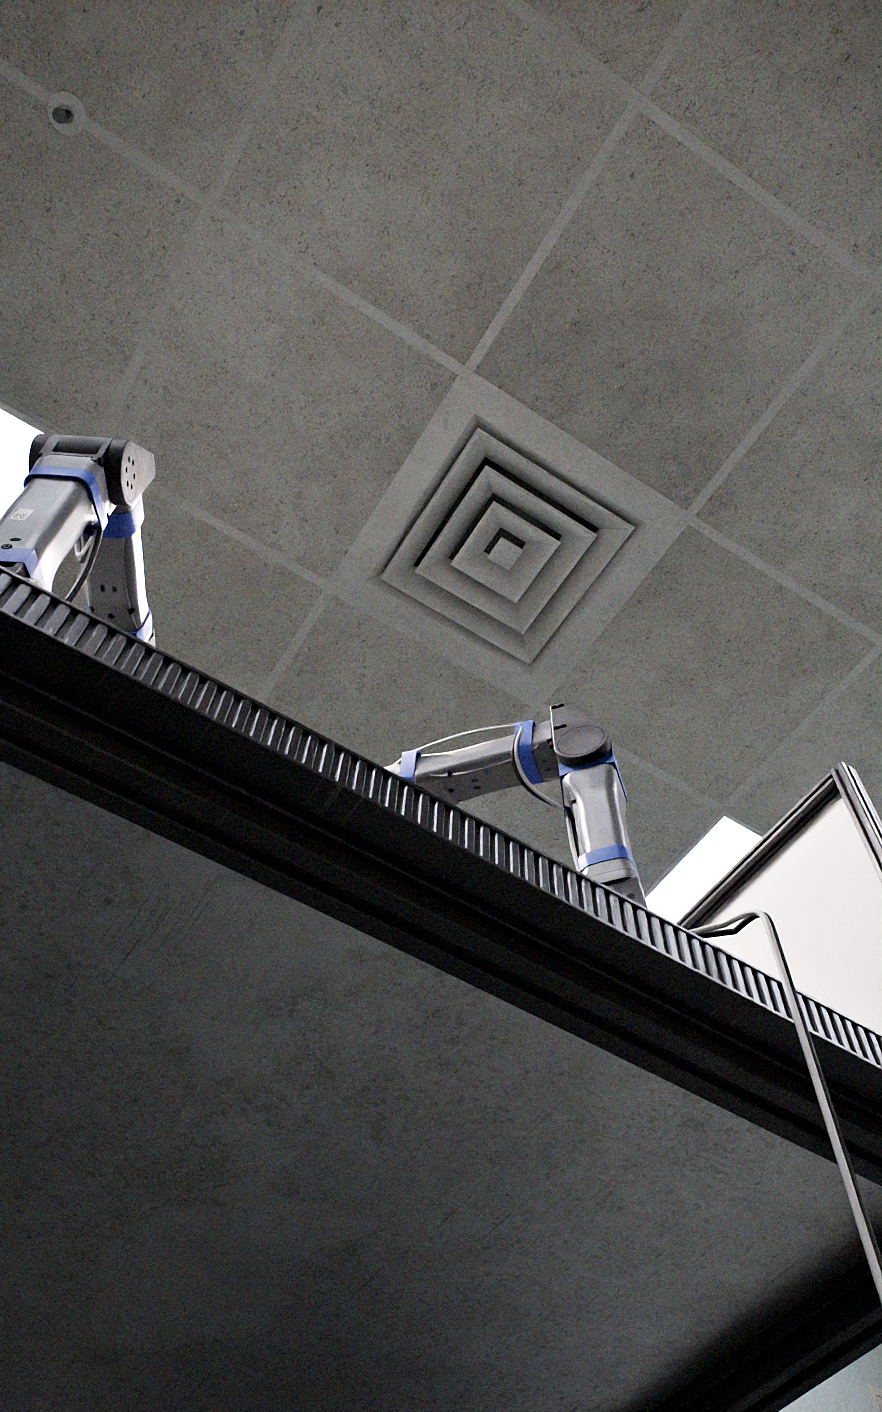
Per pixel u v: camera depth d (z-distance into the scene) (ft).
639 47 7.020
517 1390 3.731
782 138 7.272
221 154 7.370
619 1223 3.260
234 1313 3.525
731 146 7.301
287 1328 3.564
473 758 4.354
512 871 2.526
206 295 7.832
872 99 7.154
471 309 7.851
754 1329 3.524
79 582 3.233
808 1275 3.373
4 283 7.817
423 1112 3.024
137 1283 3.448
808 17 6.935
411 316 7.883
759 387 8.103
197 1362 3.669
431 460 8.421
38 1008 2.836
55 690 2.310
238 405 8.229
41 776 2.291
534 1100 2.992
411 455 8.400
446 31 6.991
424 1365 3.663
